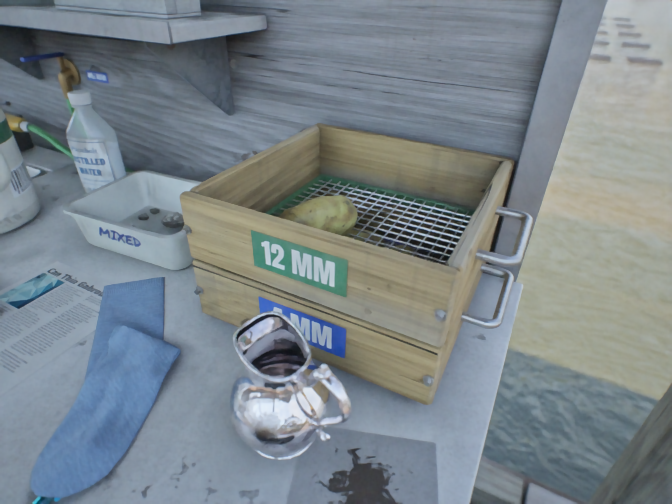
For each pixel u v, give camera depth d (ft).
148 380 1.388
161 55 1.798
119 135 2.844
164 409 1.334
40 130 2.877
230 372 1.461
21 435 1.250
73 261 1.987
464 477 1.174
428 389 1.265
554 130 1.568
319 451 1.228
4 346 1.537
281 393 1.086
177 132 2.576
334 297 1.256
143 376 1.396
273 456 1.203
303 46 1.932
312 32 1.881
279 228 1.223
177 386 1.408
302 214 1.400
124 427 1.265
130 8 1.730
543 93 1.526
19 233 2.183
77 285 1.838
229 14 1.915
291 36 1.935
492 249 1.988
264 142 2.304
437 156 1.803
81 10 1.860
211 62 2.057
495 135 1.735
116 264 1.974
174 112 2.506
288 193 1.903
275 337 1.192
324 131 2.001
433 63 1.710
